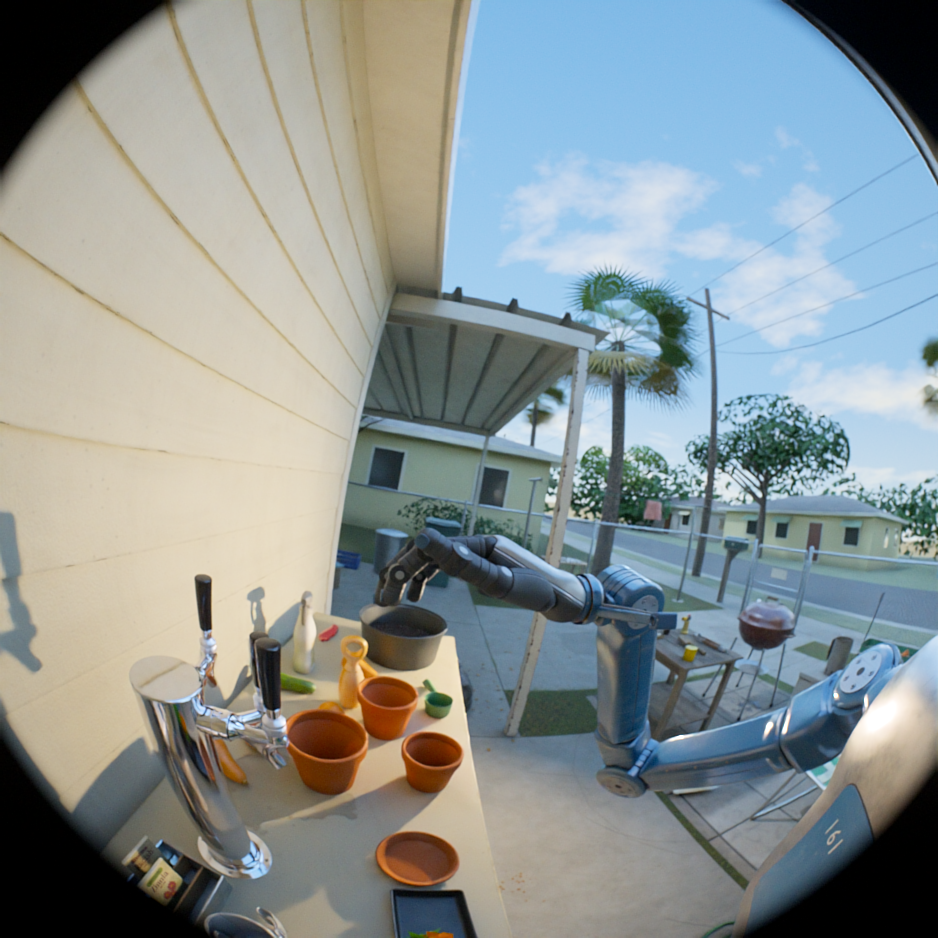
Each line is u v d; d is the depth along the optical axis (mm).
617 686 384
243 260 445
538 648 1576
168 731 138
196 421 443
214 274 389
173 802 159
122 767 130
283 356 718
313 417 992
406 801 388
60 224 80
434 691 760
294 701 606
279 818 252
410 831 299
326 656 873
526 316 1798
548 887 447
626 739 397
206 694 442
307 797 328
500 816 871
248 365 571
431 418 5072
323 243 733
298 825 254
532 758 1312
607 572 426
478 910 145
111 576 255
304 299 741
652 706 1589
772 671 2032
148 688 145
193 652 428
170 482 394
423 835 297
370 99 560
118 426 267
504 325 1693
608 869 500
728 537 4994
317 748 442
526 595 318
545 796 1009
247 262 459
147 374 308
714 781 265
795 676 1807
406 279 1600
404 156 805
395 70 461
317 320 857
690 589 5844
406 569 310
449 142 710
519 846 687
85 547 209
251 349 569
